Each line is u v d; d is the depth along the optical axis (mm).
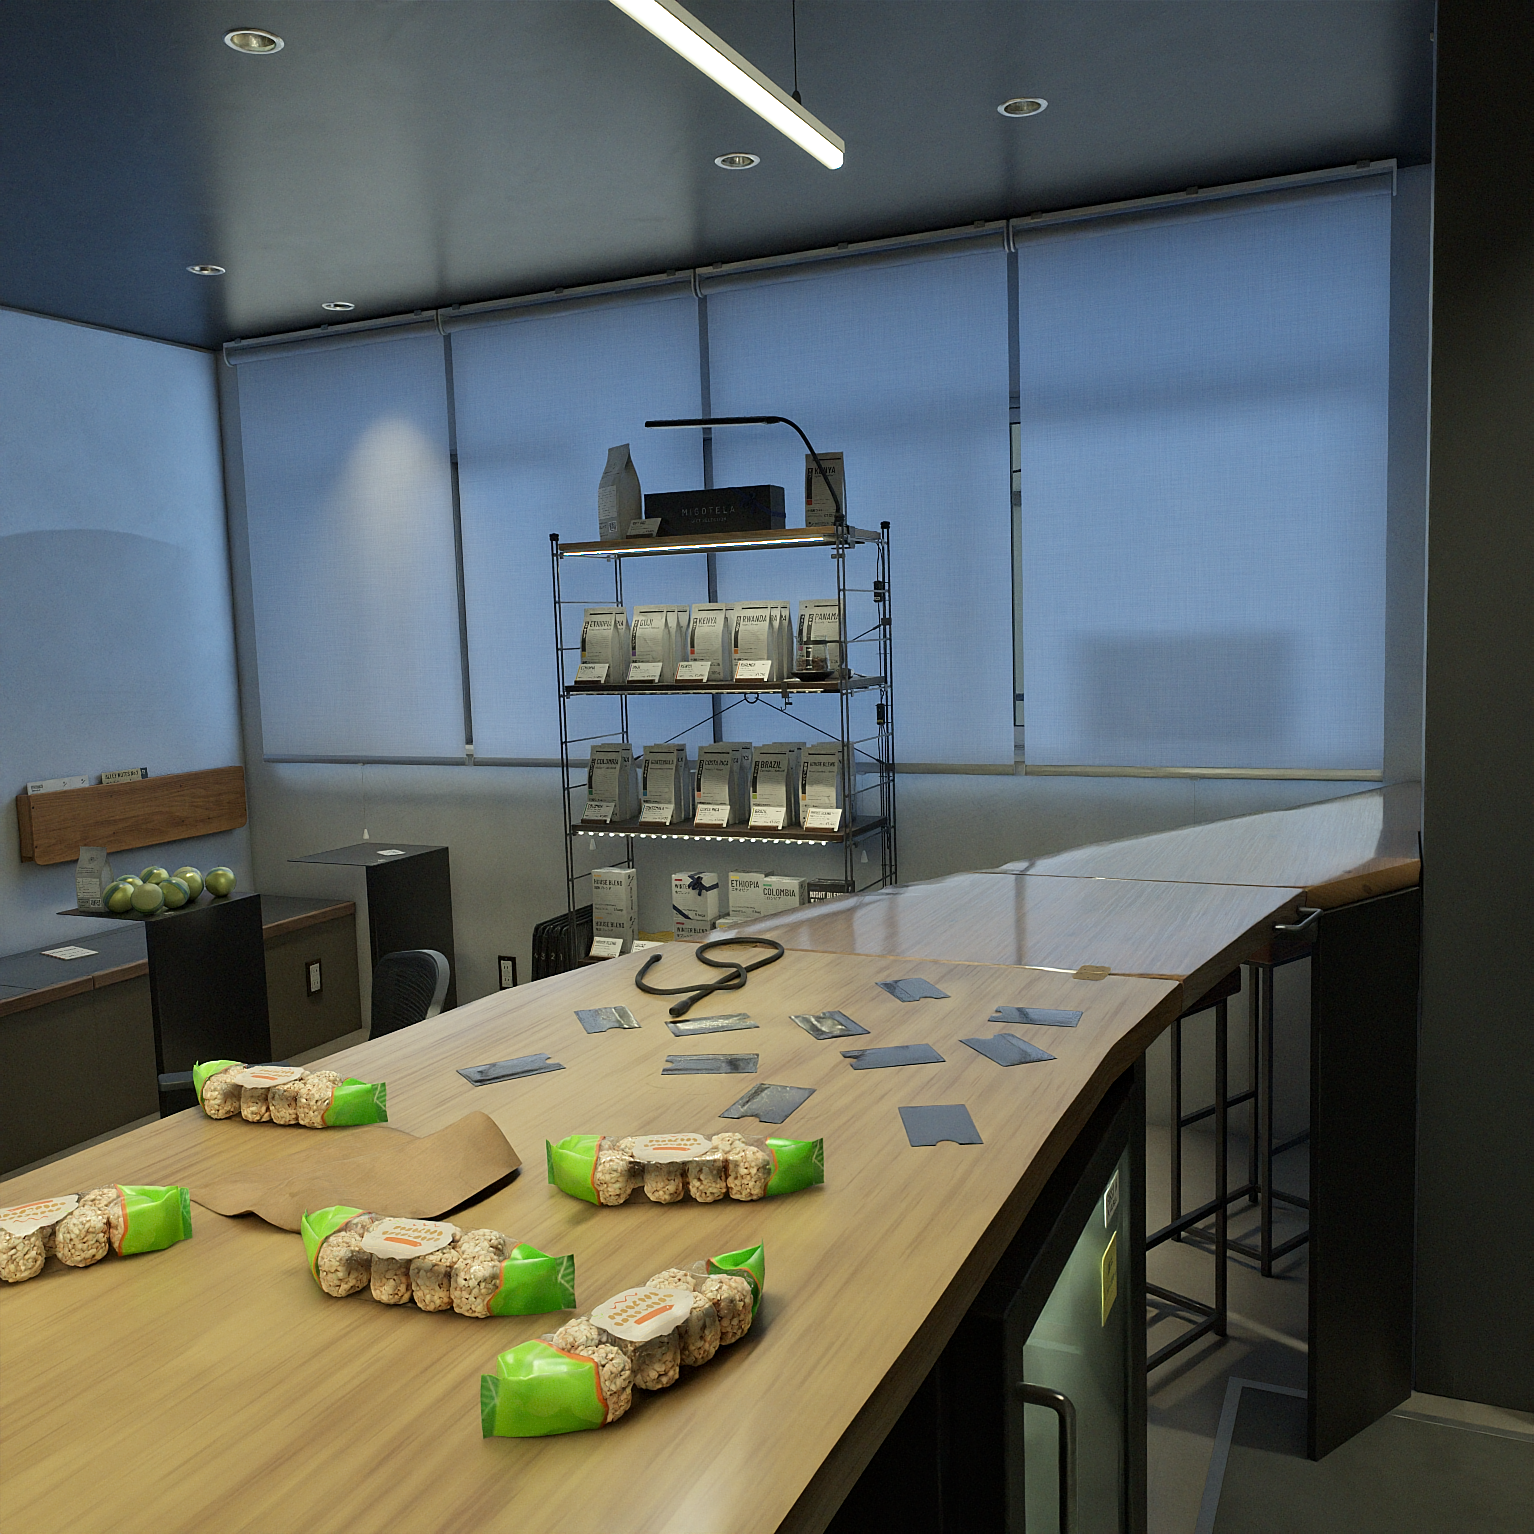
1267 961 2736
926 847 3882
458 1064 1367
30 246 3478
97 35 2290
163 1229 965
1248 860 2341
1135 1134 1485
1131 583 3499
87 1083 3828
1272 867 2271
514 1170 1093
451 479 4565
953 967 1685
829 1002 1548
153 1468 713
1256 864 2302
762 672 3571
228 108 2621
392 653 4526
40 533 4194
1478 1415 2323
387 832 4704
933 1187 1034
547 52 2415
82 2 2171
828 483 3509
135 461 4505
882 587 3733
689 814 3883
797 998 1568
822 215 3432
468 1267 854
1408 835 2542
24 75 2440
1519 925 2253
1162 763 3513
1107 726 3562
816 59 2482
